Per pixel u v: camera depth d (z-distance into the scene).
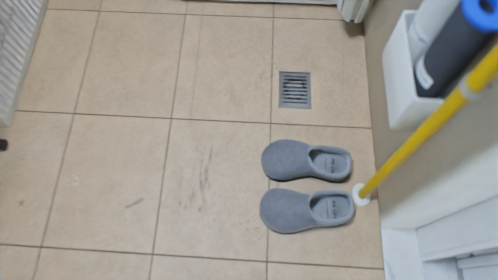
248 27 1.065
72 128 0.953
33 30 1.044
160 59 1.028
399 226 0.831
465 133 0.497
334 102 0.968
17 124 0.960
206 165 0.909
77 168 0.911
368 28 1.002
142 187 0.890
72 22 1.083
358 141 0.925
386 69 0.635
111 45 1.049
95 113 0.968
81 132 0.948
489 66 0.368
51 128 0.954
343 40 1.042
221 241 0.839
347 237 0.837
